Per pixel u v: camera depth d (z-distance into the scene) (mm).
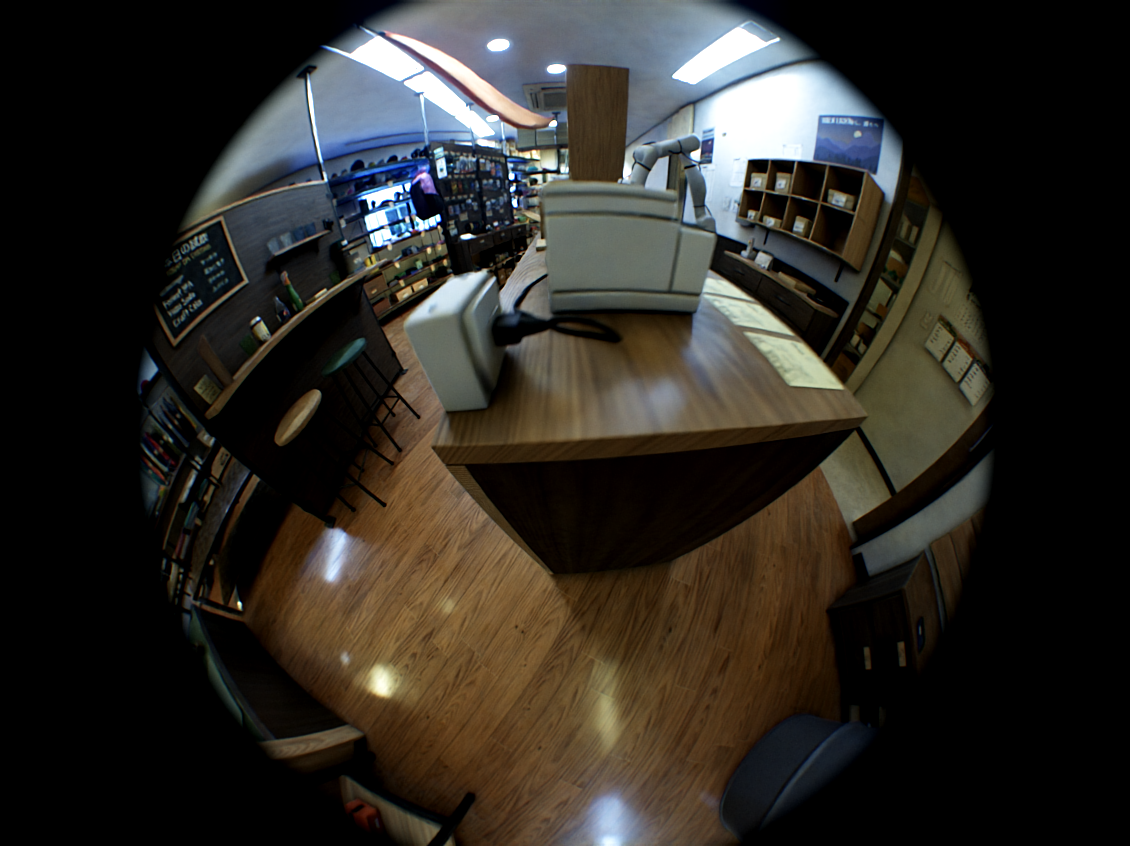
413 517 943
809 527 763
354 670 438
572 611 715
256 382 446
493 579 791
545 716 459
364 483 1050
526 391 174
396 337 2234
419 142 1557
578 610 716
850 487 827
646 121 1679
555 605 731
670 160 1874
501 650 617
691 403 160
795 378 181
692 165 612
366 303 1175
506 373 189
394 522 920
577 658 602
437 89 667
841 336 696
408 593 719
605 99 480
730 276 1362
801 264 845
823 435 164
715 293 331
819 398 163
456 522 939
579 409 160
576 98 482
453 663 565
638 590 747
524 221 3805
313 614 534
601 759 334
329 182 920
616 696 500
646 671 549
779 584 644
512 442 145
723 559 773
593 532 317
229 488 463
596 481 189
